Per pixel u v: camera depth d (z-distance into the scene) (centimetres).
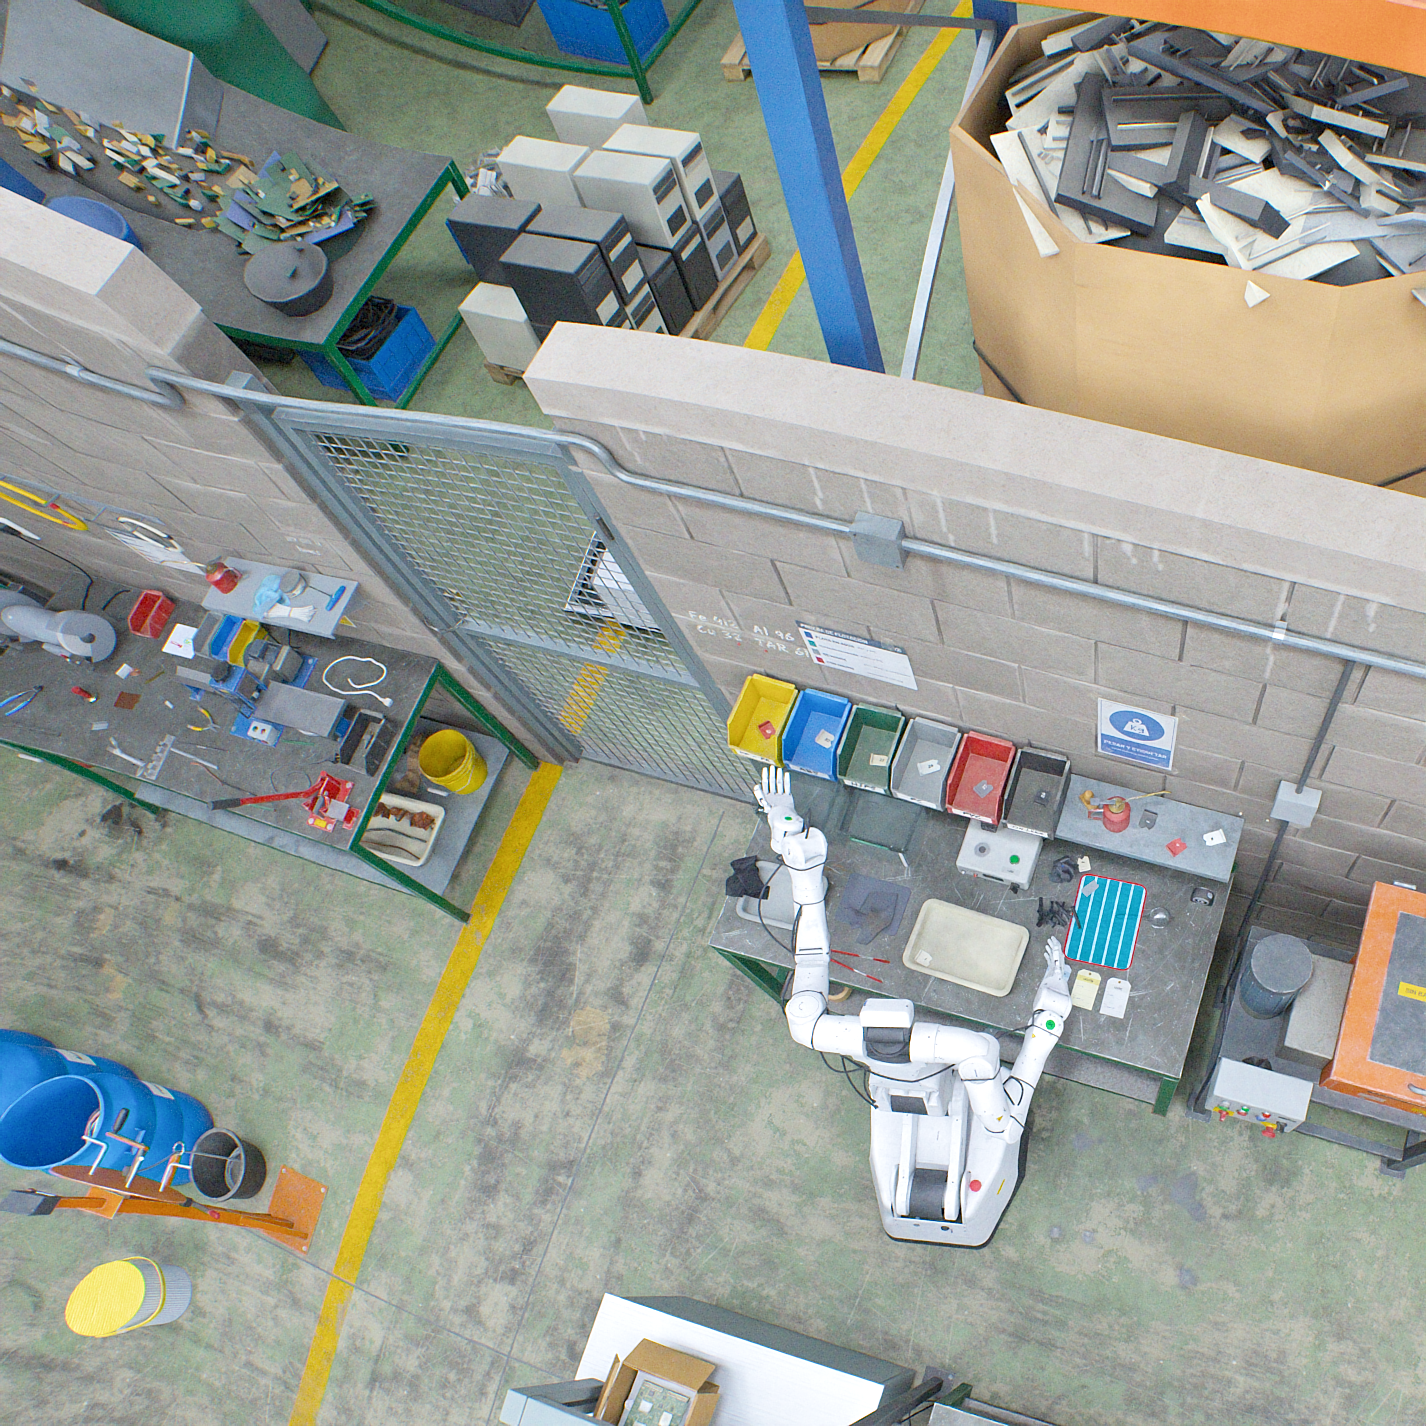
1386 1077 289.2
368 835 446.7
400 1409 396.4
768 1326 389.4
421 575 344.6
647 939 451.2
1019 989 354.4
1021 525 226.4
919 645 285.3
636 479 245.7
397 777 454.7
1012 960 356.8
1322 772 288.1
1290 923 398.5
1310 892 365.8
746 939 360.5
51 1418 395.3
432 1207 419.9
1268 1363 400.5
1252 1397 397.2
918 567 251.9
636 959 448.7
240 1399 395.6
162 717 390.6
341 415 263.9
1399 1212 415.6
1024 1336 404.4
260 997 445.6
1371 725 259.1
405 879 408.5
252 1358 400.5
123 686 395.4
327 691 390.9
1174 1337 403.6
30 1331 404.8
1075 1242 413.8
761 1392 329.0
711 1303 409.1
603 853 462.5
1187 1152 423.1
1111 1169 421.5
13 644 393.8
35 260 234.0
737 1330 356.0
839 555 256.9
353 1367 400.7
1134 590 236.1
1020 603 253.7
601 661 365.5
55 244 235.6
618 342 223.3
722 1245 415.2
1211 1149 423.3
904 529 239.1
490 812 468.8
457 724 461.9
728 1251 414.5
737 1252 414.4
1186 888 363.8
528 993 445.1
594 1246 415.5
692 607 301.9
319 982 447.4
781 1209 418.9
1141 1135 425.2
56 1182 421.9
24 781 479.0
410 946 451.6
